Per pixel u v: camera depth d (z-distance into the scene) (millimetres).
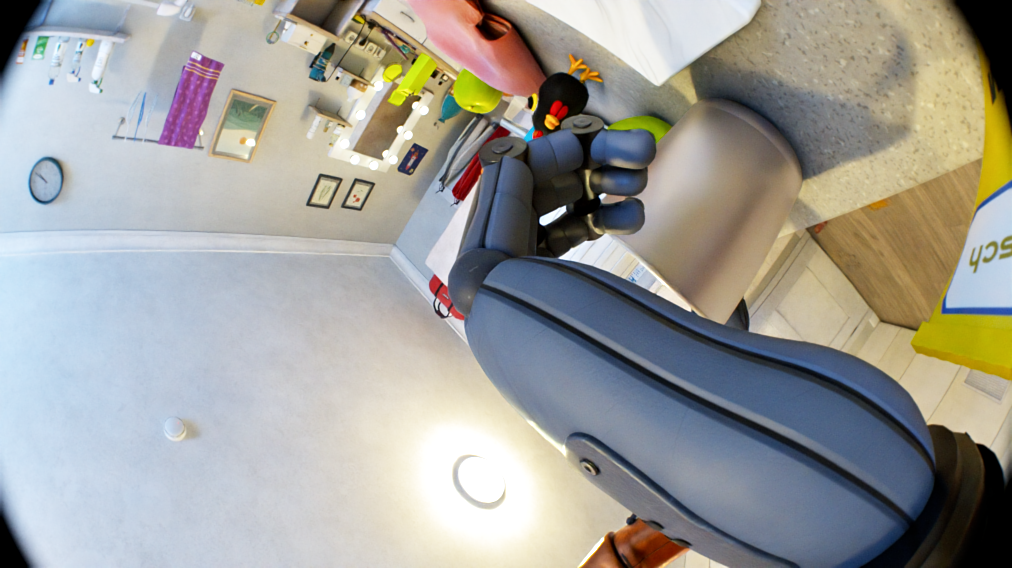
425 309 3104
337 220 2715
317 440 1429
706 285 162
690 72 167
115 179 966
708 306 166
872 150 79
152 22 610
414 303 3068
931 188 426
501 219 63
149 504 598
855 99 68
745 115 144
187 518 692
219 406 1172
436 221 3274
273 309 1886
